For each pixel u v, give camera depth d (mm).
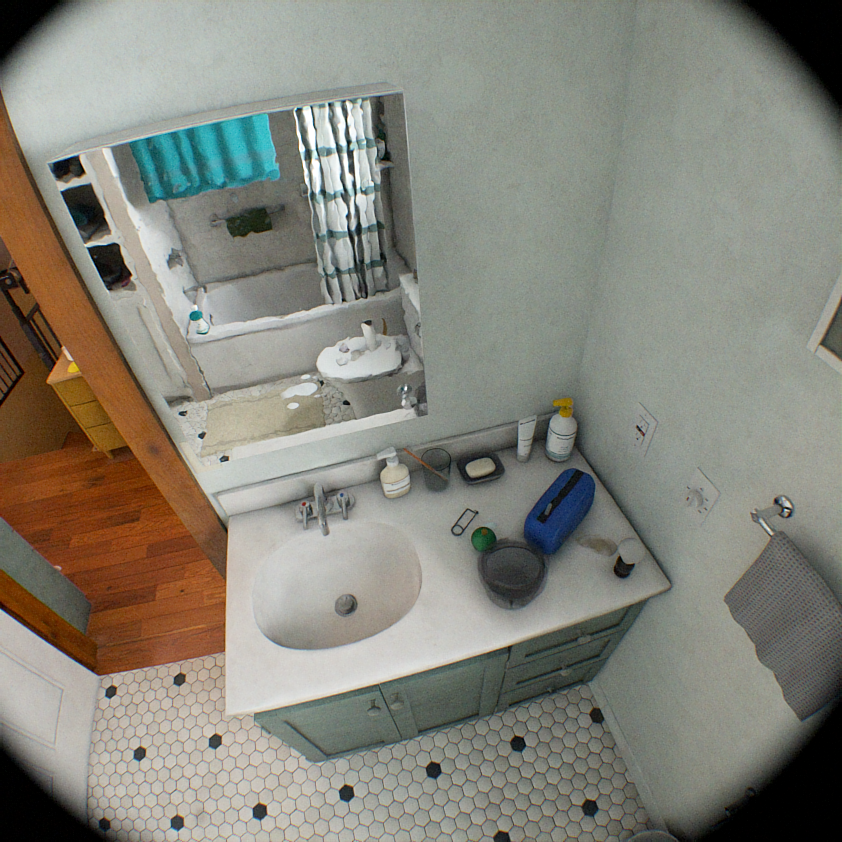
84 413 2441
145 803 1381
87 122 632
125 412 960
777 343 626
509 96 758
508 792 1372
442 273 951
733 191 635
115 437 2594
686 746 1028
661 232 814
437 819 1332
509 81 741
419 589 1120
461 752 1479
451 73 715
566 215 931
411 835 1301
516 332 1098
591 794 1334
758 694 764
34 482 2612
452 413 1224
